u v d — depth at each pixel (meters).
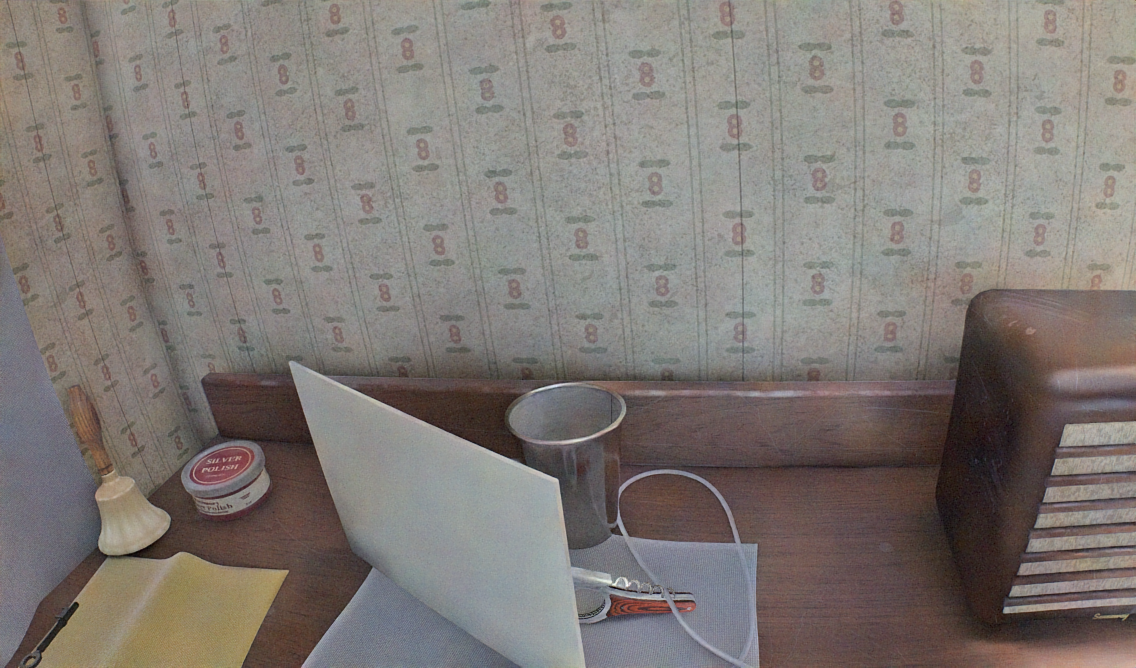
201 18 0.564
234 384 0.689
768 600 0.441
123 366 0.685
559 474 0.476
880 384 0.538
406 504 0.421
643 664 0.405
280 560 0.529
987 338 0.375
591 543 0.513
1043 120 0.442
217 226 0.661
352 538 0.521
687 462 0.598
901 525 0.487
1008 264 0.498
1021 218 0.480
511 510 0.339
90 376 0.635
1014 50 0.427
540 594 0.355
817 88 0.482
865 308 0.546
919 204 0.499
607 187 0.555
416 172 0.587
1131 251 0.461
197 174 0.640
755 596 0.446
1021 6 0.411
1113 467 0.293
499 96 0.542
